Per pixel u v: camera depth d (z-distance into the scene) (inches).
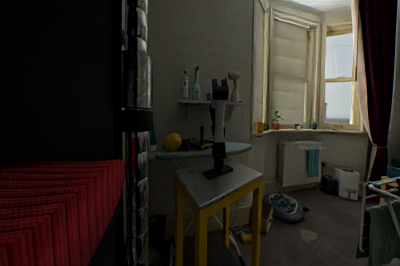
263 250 44.64
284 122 79.67
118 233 4.40
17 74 3.66
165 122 46.48
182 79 43.38
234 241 45.58
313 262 40.95
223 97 24.80
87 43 4.07
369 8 59.67
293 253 43.71
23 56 3.67
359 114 77.42
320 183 84.34
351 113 83.97
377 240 26.93
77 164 3.23
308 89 85.36
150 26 43.98
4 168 2.62
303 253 43.72
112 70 4.30
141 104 4.67
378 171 69.10
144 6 4.81
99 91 4.23
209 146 40.09
